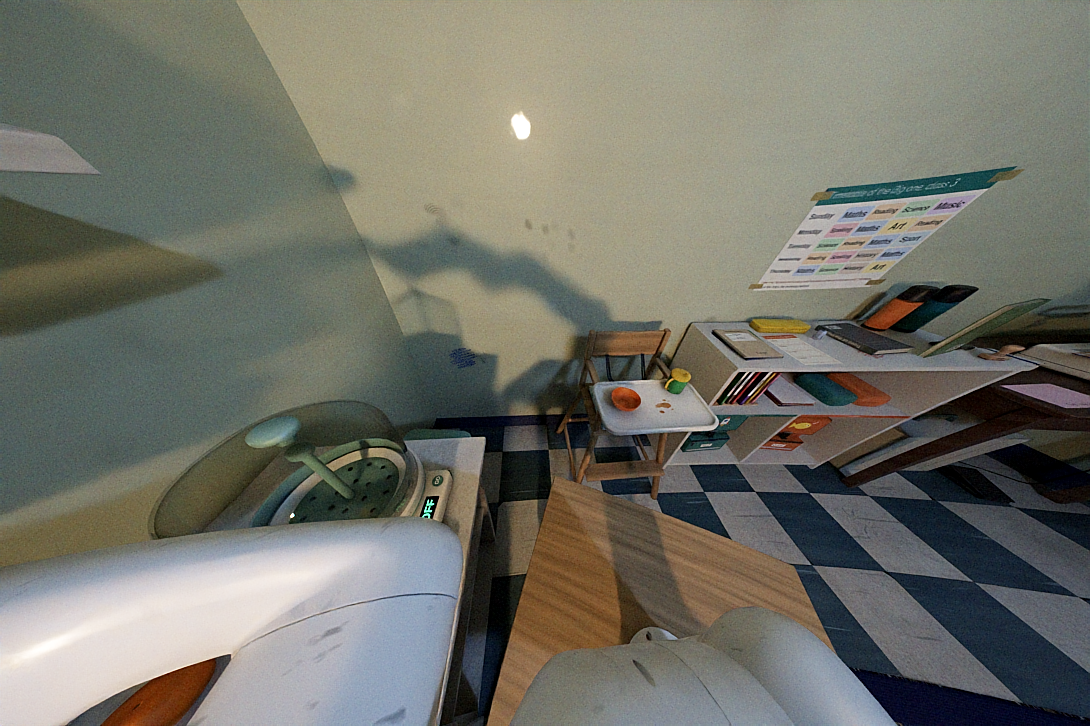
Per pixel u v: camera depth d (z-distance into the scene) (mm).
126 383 458
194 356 517
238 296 578
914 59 836
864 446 1594
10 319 397
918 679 1128
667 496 1466
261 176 647
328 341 782
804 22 757
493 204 903
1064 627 1321
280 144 702
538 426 1768
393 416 1128
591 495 563
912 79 859
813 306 1319
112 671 112
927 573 1366
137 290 470
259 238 624
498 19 686
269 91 702
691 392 1036
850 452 1647
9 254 401
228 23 654
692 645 174
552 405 1664
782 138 883
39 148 283
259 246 622
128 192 477
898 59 830
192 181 541
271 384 630
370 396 970
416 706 117
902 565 1372
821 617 1188
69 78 460
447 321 1189
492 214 922
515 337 1280
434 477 550
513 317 1203
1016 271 1307
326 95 746
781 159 916
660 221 987
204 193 552
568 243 1006
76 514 436
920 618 1247
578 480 1275
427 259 1004
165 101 534
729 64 771
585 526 517
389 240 954
